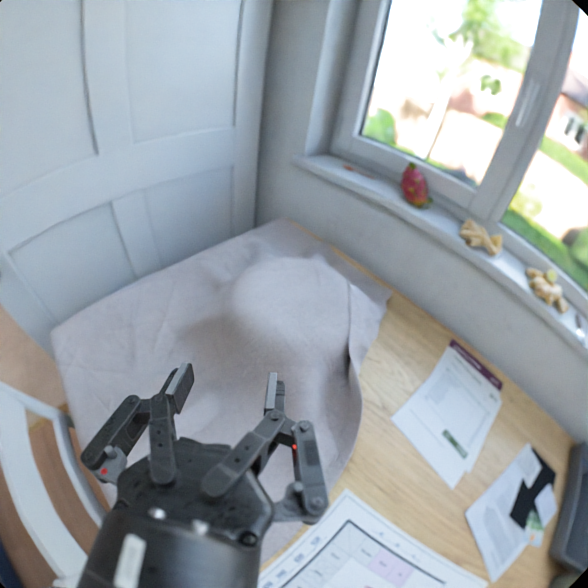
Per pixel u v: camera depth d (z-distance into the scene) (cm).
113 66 34.3
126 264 73.4
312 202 84.8
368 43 49.0
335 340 43.4
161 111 51.8
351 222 77.1
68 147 39.8
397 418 43.5
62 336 44.4
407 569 22.7
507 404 45.7
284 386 17.2
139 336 49.4
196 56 46.5
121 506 7.5
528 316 46.0
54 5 13.9
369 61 52.7
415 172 56.8
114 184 54.7
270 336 42.4
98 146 45.0
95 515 25.0
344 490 33.7
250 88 63.8
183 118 57.7
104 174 50.8
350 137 72.3
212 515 8.2
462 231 51.6
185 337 50.3
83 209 51.6
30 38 15.7
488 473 34.1
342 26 47.5
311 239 81.9
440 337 59.4
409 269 69.4
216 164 75.4
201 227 89.0
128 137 49.5
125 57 35.1
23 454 20.4
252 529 7.8
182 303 57.3
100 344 46.1
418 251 64.5
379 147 67.3
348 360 46.6
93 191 51.1
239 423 40.4
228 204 91.7
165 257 84.6
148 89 45.1
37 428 78.0
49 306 57.1
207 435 38.1
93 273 65.2
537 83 24.3
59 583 7.6
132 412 12.7
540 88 26.0
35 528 11.9
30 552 33.2
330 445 39.2
